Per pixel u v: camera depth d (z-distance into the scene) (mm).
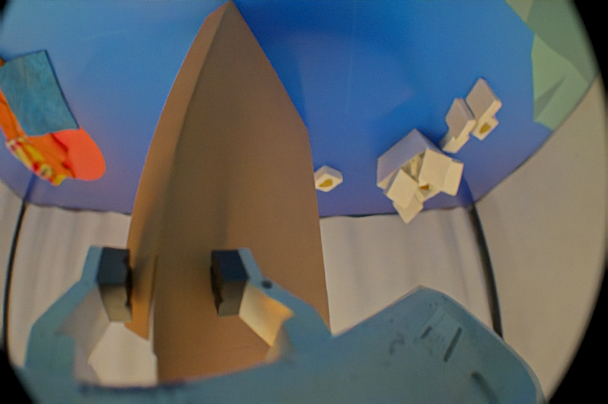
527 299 360
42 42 117
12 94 124
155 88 226
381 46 207
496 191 555
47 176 296
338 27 191
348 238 572
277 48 208
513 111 270
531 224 399
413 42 199
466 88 244
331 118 298
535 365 236
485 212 614
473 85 238
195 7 160
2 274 248
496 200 554
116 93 216
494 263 543
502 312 457
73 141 262
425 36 190
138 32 164
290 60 222
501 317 455
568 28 94
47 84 159
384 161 362
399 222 629
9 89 116
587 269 160
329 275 534
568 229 256
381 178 354
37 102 170
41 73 142
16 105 140
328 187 419
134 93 224
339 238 568
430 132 327
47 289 347
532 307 332
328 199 505
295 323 56
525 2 111
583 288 158
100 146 287
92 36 147
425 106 279
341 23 187
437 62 216
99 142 279
